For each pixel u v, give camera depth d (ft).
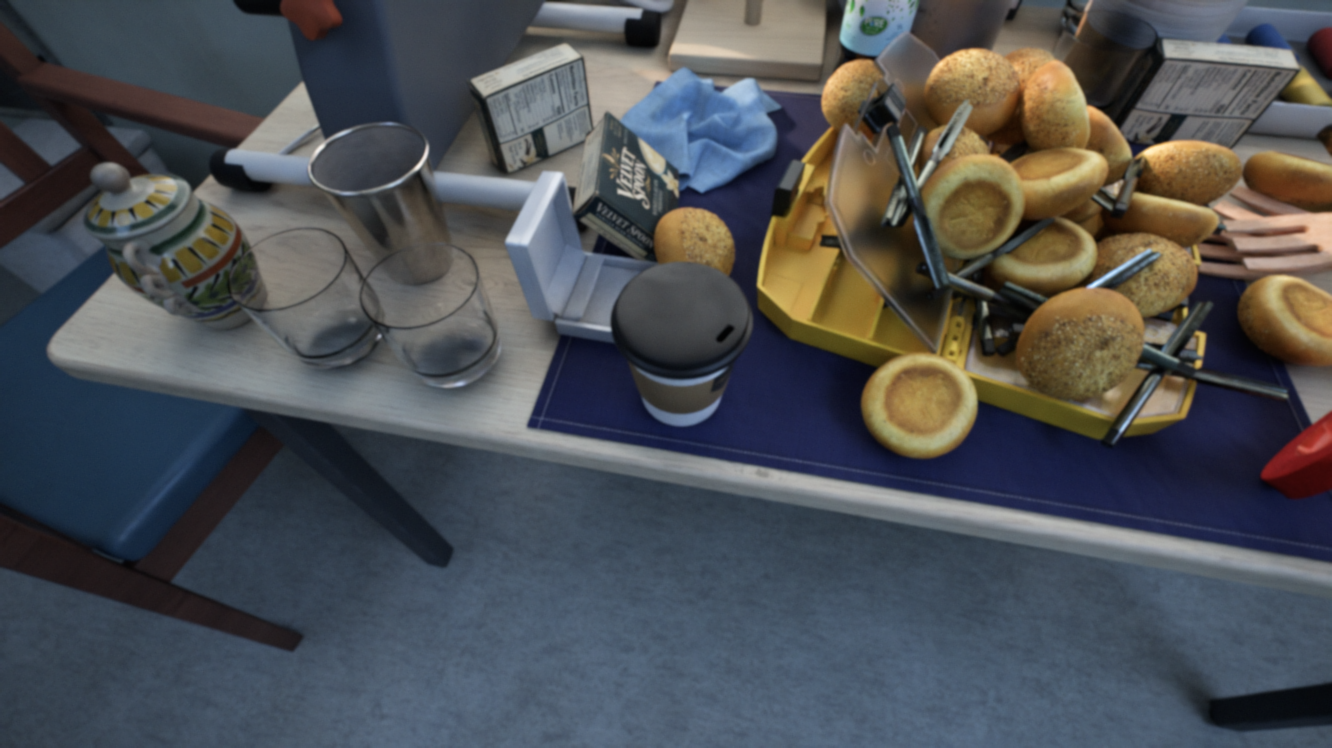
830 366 1.507
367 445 4.181
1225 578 1.257
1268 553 1.220
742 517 3.808
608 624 3.464
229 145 2.587
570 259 1.640
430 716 3.222
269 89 3.958
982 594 3.501
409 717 3.222
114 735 3.212
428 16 1.660
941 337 1.430
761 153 1.910
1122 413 1.270
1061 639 3.353
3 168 3.847
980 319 1.423
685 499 3.888
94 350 1.610
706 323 1.172
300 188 1.980
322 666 3.379
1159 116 1.882
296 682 3.335
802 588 3.549
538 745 3.133
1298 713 2.652
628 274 1.661
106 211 1.326
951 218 1.367
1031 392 1.334
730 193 1.898
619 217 1.549
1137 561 1.274
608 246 1.776
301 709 3.259
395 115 1.624
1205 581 3.508
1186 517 1.262
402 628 3.483
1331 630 3.341
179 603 2.618
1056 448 1.361
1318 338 1.376
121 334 1.640
